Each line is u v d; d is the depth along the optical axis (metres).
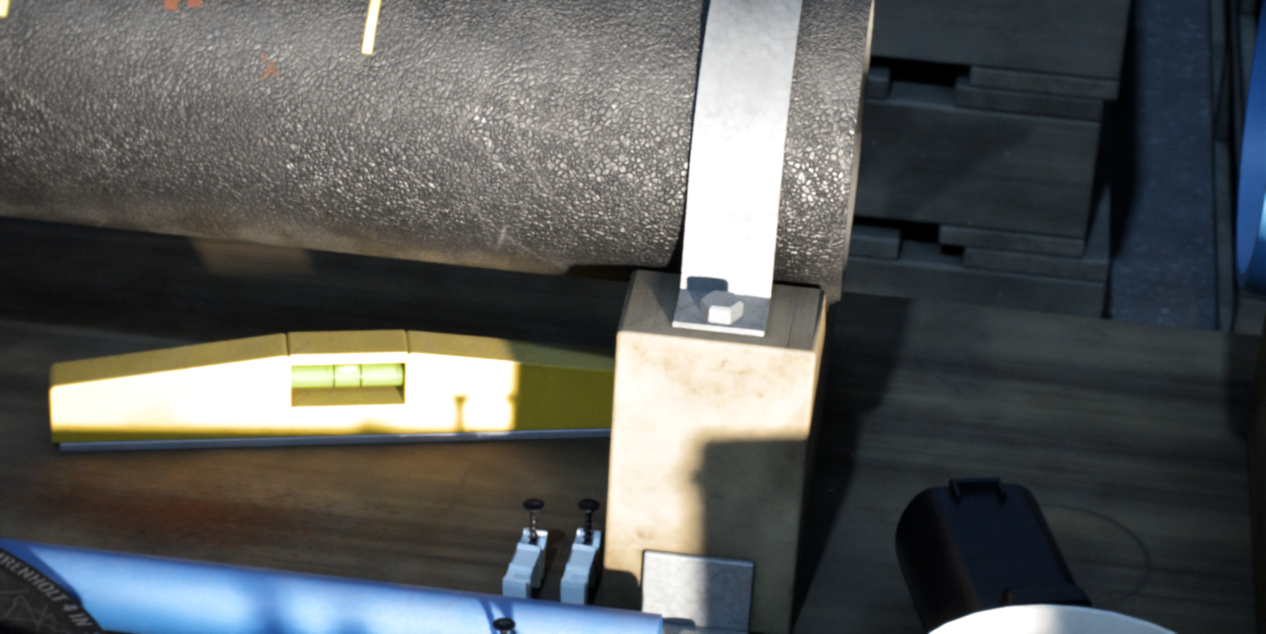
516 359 1.342
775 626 1.250
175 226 1.260
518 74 1.208
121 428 1.332
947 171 2.808
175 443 1.339
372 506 1.314
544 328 1.434
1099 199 2.927
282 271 1.464
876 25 2.750
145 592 1.218
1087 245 2.856
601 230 1.223
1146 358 1.438
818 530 1.315
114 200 1.247
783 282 1.234
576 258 1.239
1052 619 1.102
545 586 1.274
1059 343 1.445
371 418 1.345
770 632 1.252
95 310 1.428
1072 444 1.377
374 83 1.211
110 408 1.327
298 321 1.429
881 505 1.332
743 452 1.214
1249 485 1.351
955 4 2.732
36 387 1.374
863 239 2.850
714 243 1.212
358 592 1.216
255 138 1.220
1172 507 1.342
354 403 1.342
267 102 1.215
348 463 1.338
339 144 1.217
